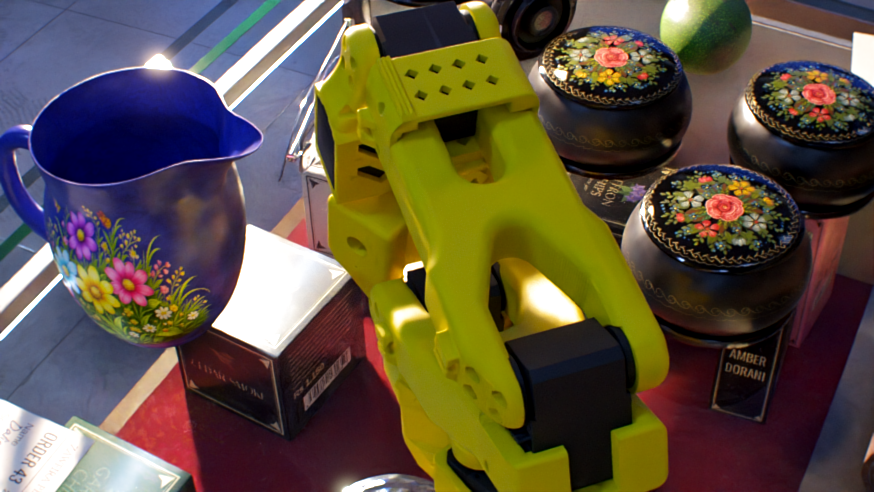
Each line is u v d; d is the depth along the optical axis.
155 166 0.686
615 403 0.387
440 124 0.443
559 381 0.377
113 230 0.592
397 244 0.504
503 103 0.431
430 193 0.415
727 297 0.630
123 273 0.602
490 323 0.388
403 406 0.550
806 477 0.607
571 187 0.420
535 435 0.382
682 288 0.636
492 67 0.437
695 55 0.797
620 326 0.391
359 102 0.459
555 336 0.392
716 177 0.673
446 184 0.417
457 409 0.426
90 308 0.631
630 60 0.752
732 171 0.678
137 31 2.503
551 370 0.377
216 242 0.618
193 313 0.635
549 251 0.412
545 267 0.420
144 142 0.675
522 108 0.436
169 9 2.559
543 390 0.377
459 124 0.446
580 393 0.381
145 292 0.611
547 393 0.378
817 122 0.707
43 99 2.343
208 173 0.589
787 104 0.720
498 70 0.436
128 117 0.657
